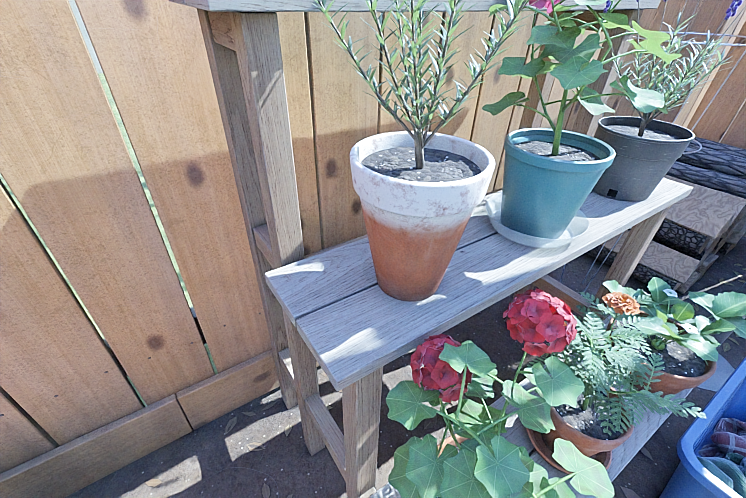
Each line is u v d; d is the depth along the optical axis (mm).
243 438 905
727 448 872
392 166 405
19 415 656
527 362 1116
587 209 674
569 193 510
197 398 851
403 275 423
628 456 645
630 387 490
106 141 524
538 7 473
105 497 800
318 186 775
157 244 638
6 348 589
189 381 837
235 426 930
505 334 1206
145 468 847
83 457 755
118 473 839
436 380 361
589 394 534
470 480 341
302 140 693
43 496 749
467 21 770
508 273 512
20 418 660
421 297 456
